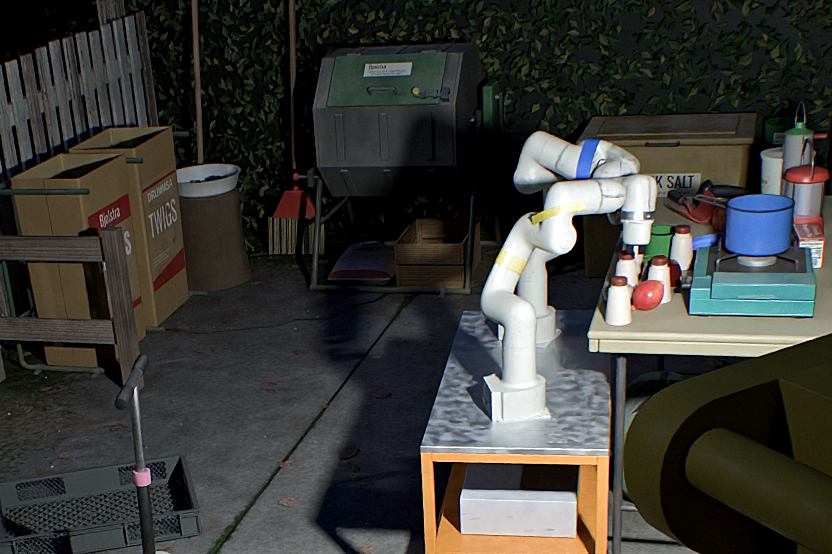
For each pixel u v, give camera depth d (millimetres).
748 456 1293
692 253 3460
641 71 5815
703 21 5695
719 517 1410
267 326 5542
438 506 3966
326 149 5636
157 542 3935
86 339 5019
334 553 3773
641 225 3155
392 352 5136
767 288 3055
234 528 3966
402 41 6164
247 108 6582
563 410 3232
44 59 5608
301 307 5718
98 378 5192
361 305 5665
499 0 5869
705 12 5677
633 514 3807
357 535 3854
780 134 5238
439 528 3390
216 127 6695
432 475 3161
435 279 5740
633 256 3288
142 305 5510
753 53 5682
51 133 5709
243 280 6104
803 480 1236
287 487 4178
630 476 1397
